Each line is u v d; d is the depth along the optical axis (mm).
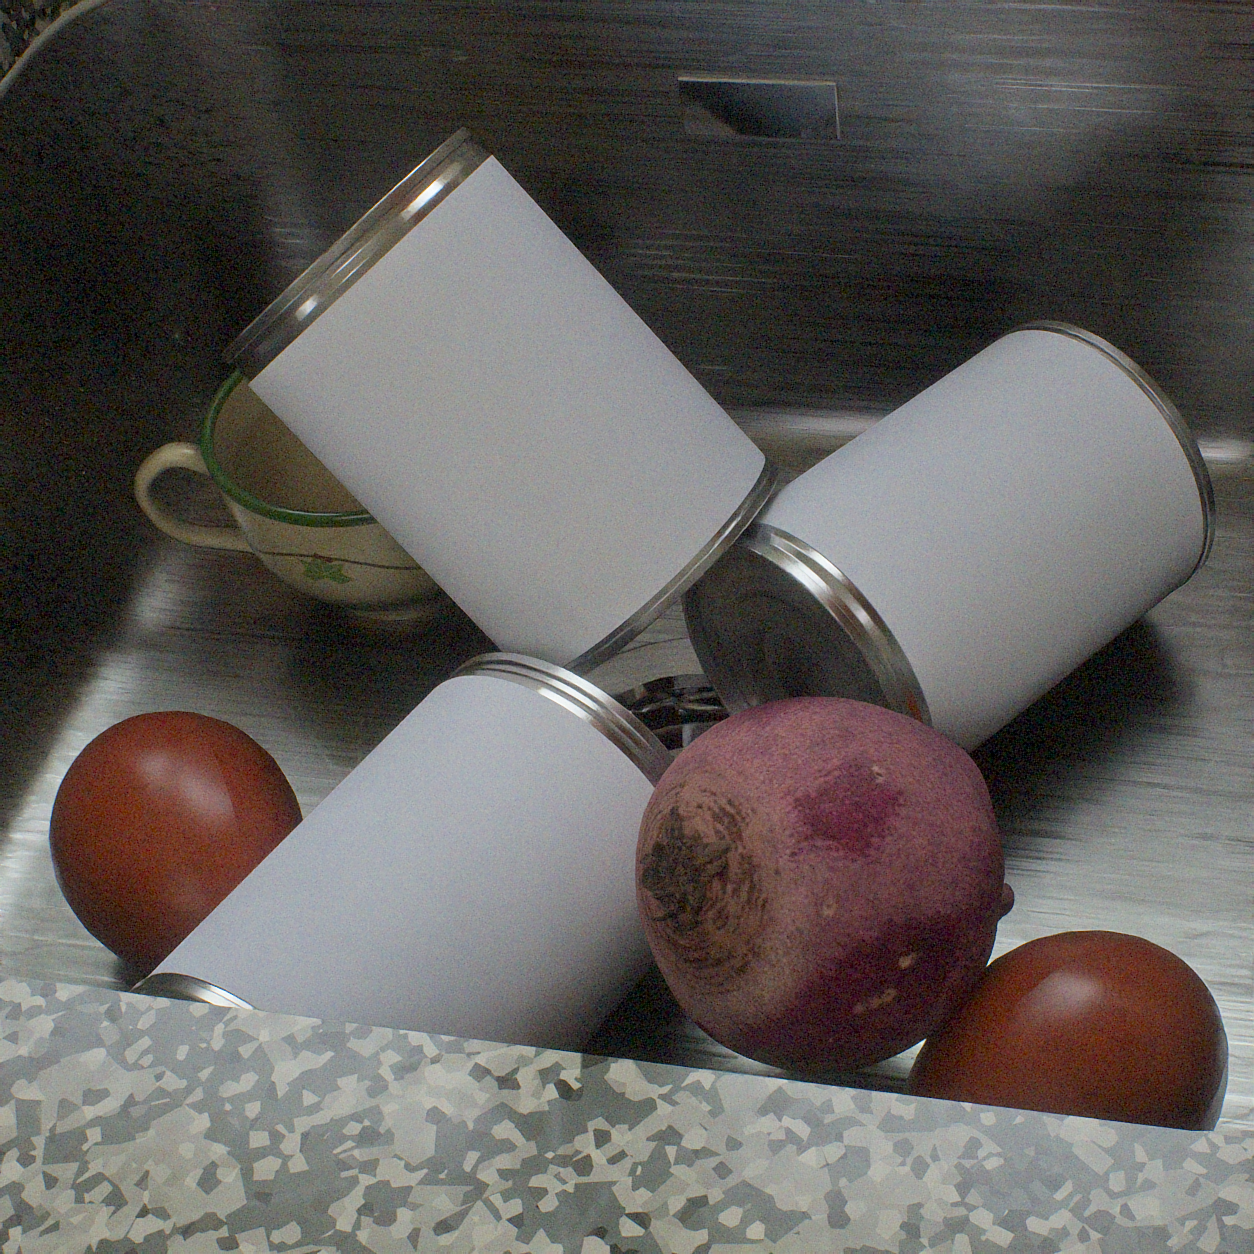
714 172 637
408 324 514
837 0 594
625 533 528
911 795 458
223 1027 326
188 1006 329
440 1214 301
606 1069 315
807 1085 310
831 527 539
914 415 571
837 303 658
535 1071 316
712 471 539
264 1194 305
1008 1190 295
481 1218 300
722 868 453
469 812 487
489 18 620
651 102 627
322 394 525
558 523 527
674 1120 308
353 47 635
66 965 568
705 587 575
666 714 628
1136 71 589
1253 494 648
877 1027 459
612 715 510
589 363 528
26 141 602
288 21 634
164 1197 306
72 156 624
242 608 656
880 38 598
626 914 500
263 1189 306
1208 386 648
